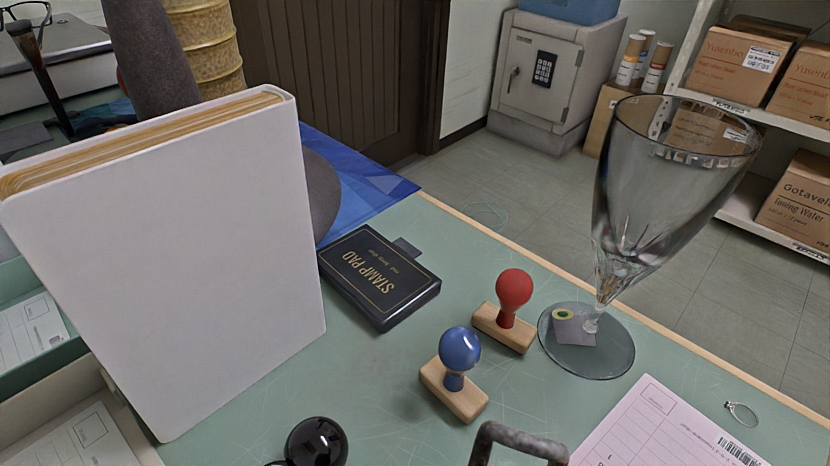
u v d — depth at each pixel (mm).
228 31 545
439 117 2067
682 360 363
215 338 286
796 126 1433
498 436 206
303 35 1438
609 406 331
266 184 258
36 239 183
